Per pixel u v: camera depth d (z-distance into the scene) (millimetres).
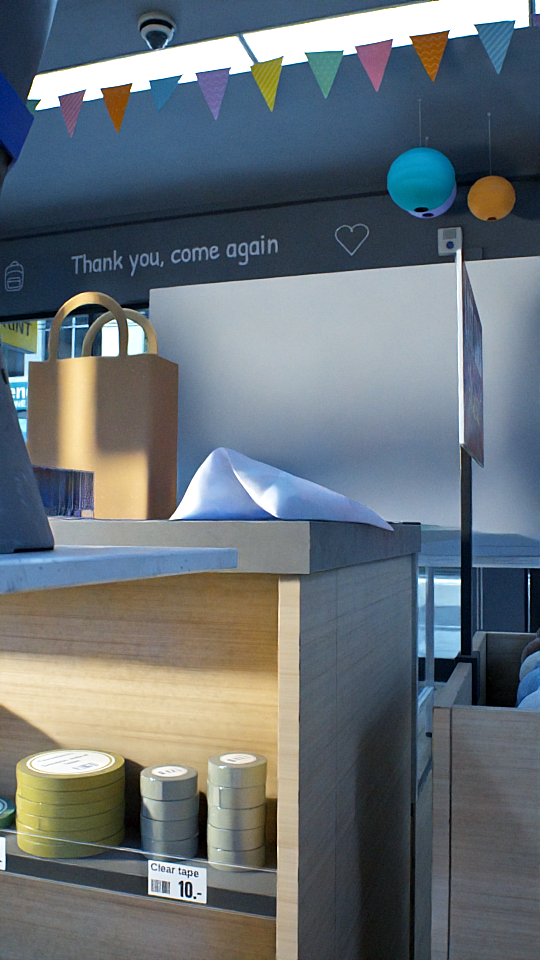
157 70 3729
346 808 797
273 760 764
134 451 1165
